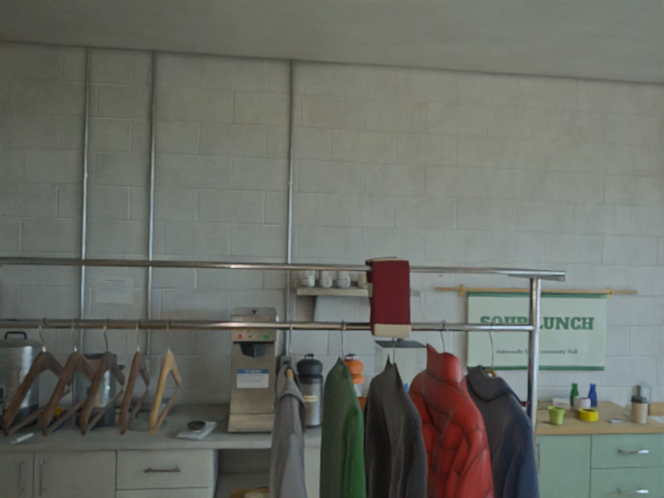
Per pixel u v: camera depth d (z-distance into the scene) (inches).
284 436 52.67
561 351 152.09
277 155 144.43
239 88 143.24
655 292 157.08
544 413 141.36
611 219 155.45
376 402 68.04
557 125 153.50
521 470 54.43
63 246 138.23
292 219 144.93
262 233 144.02
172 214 141.33
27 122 137.17
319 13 116.23
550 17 115.48
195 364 142.09
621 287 155.85
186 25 124.10
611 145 155.40
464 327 62.92
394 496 56.16
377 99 147.52
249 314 121.09
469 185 150.56
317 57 142.49
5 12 119.45
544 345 151.61
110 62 139.46
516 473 55.39
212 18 120.02
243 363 129.49
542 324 151.53
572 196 154.07
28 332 137.30
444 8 112.47
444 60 142.47
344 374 58.72
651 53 134.22
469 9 112.65
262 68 143.93
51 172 137.86
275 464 54.51
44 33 130.74
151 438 115.78
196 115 141.98
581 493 130.57
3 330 136.62
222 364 142.90
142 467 113.87
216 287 142.67
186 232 141.75
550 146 153.28
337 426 58.48
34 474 111.39
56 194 138.01
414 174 148.75
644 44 128.72
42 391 137.72
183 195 141.64
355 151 146.85
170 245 141.29
